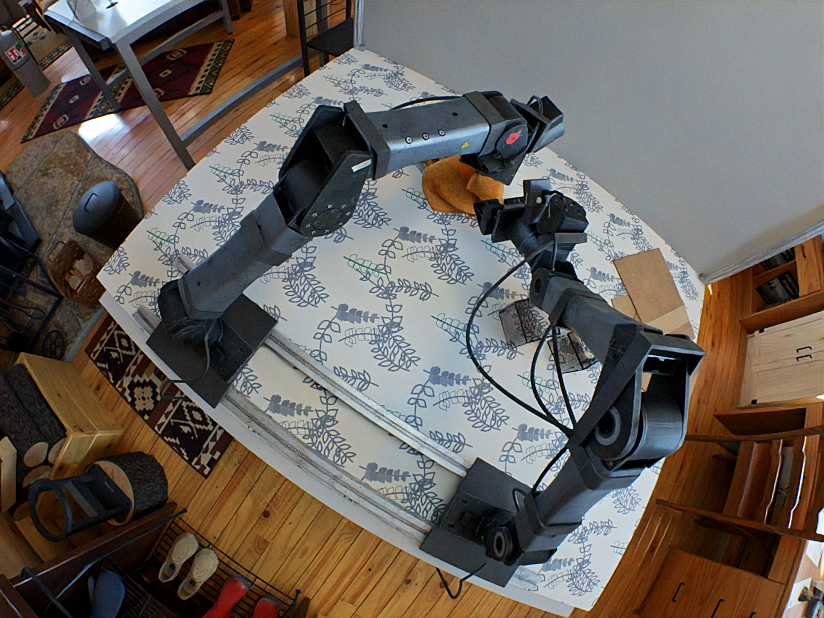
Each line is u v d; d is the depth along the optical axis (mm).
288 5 1575
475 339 613
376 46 797
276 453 503
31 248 1043
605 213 768
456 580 1062
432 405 566
